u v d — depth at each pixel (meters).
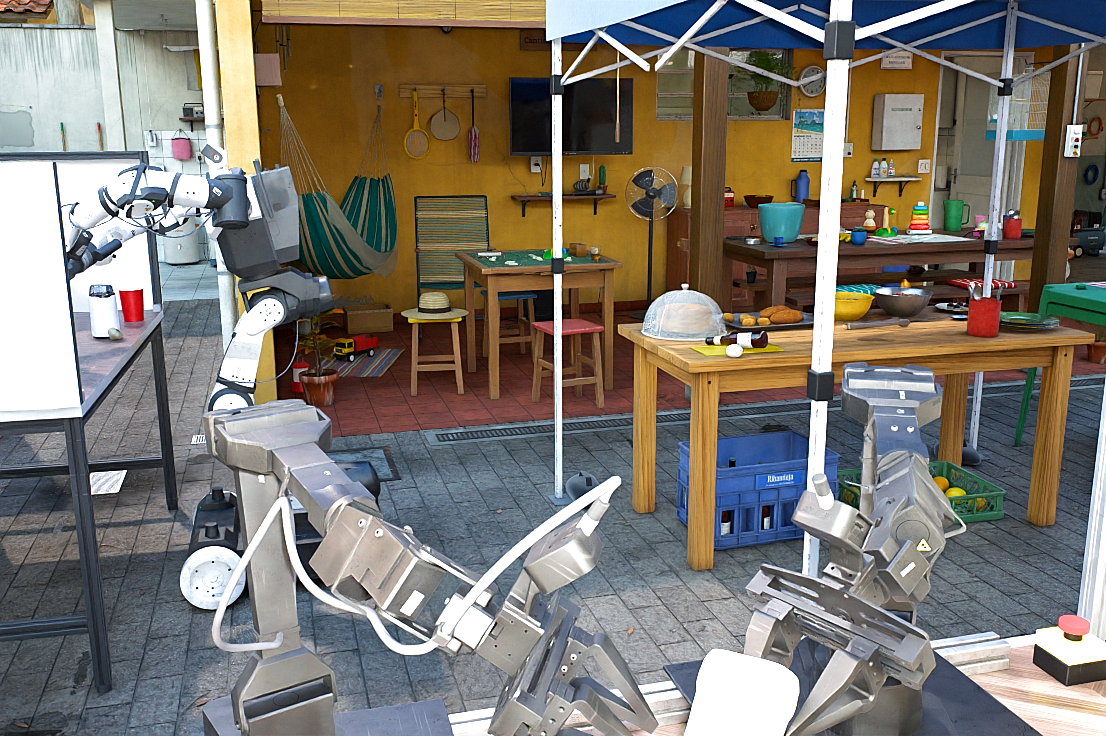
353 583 0.789
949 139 10.490
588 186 8.095
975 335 3.674
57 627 2.706
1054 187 5.969
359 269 6.234
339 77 7.509
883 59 8.639
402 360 6.745
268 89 7.396
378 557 0.752
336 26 7.428
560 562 0.694
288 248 3.249
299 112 7.487
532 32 7.803
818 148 8.665
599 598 3.314
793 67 8.078
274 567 1.035
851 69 8.581
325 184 7.647
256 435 0.929
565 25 3.552
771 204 6.769
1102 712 1.349
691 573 3.495
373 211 7.173
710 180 5.369
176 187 2.885
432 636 0.728
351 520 0.794
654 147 8.276
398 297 7.978
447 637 0.723
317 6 4.845
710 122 5.300
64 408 2.579
